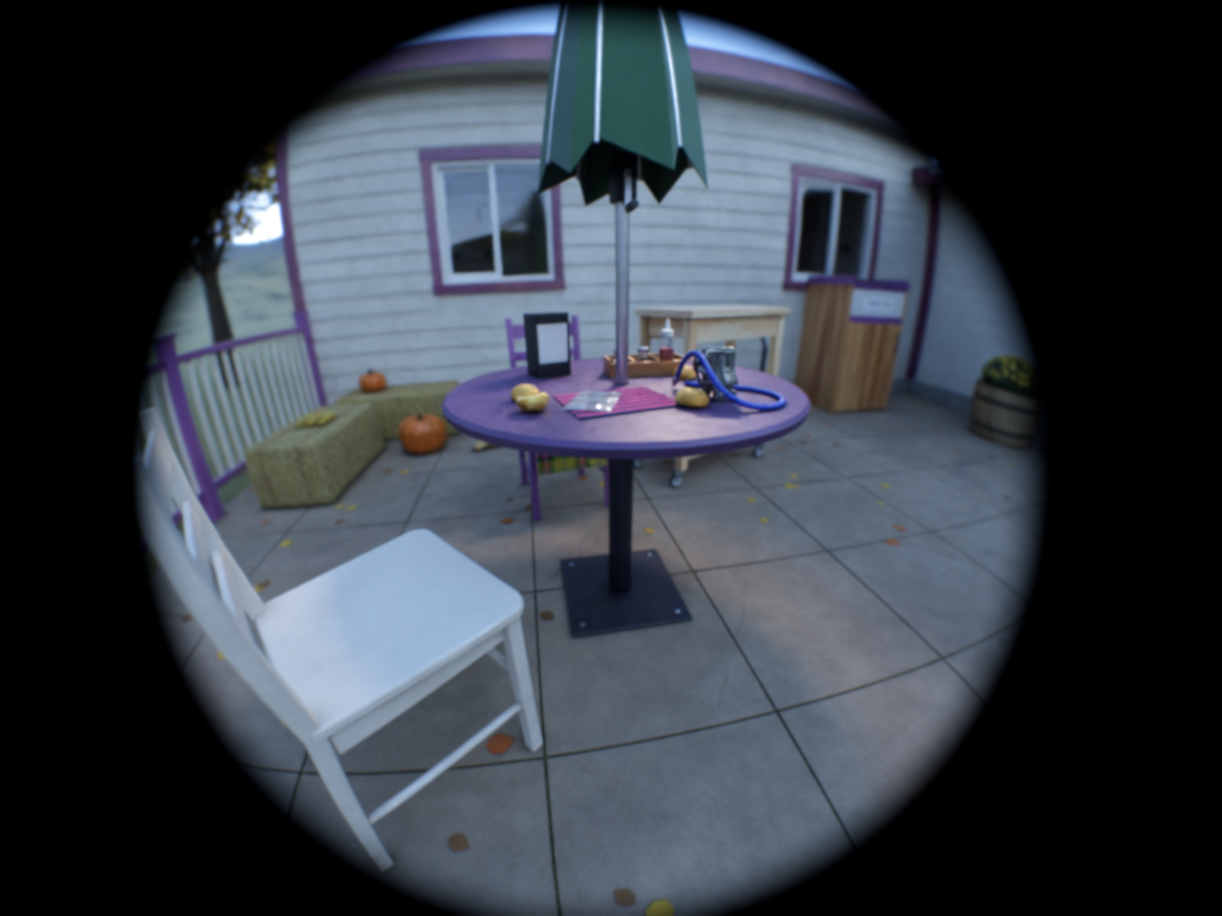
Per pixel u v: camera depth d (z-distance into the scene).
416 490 2.227
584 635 1.249
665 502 2.035
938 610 1.251
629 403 0.932
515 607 0.736
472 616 0.716
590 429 0.775
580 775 0.860
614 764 0.883
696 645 1.204
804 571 1.502
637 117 0.754
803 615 1.293
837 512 1.893
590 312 3.377
